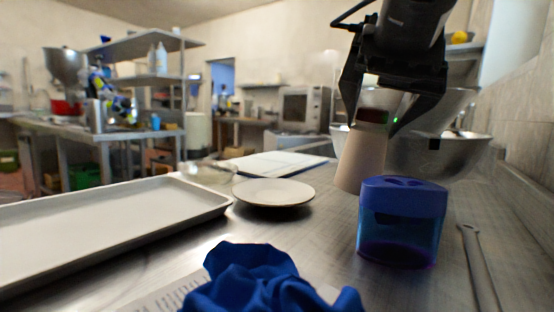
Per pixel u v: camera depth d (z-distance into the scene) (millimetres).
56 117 2221
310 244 283
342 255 262
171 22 5177
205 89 5343
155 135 1710
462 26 2725
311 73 3841
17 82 4027
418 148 362
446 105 384
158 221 321
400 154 375
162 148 6203
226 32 4762
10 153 3644
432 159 364
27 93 4134
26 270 220
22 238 271
